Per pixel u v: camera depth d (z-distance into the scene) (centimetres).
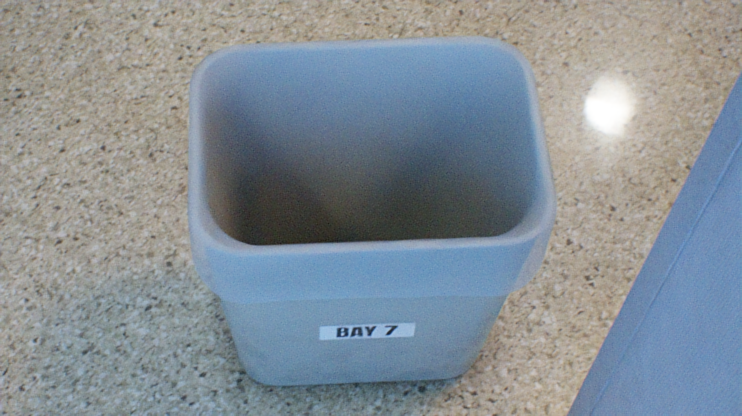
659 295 94.2
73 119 166.8
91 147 164.2
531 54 172.7
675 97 168.3
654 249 94.4
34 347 147.8
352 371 140.7
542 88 169.3
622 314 104.3
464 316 126.8
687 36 174.4
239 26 175.9
